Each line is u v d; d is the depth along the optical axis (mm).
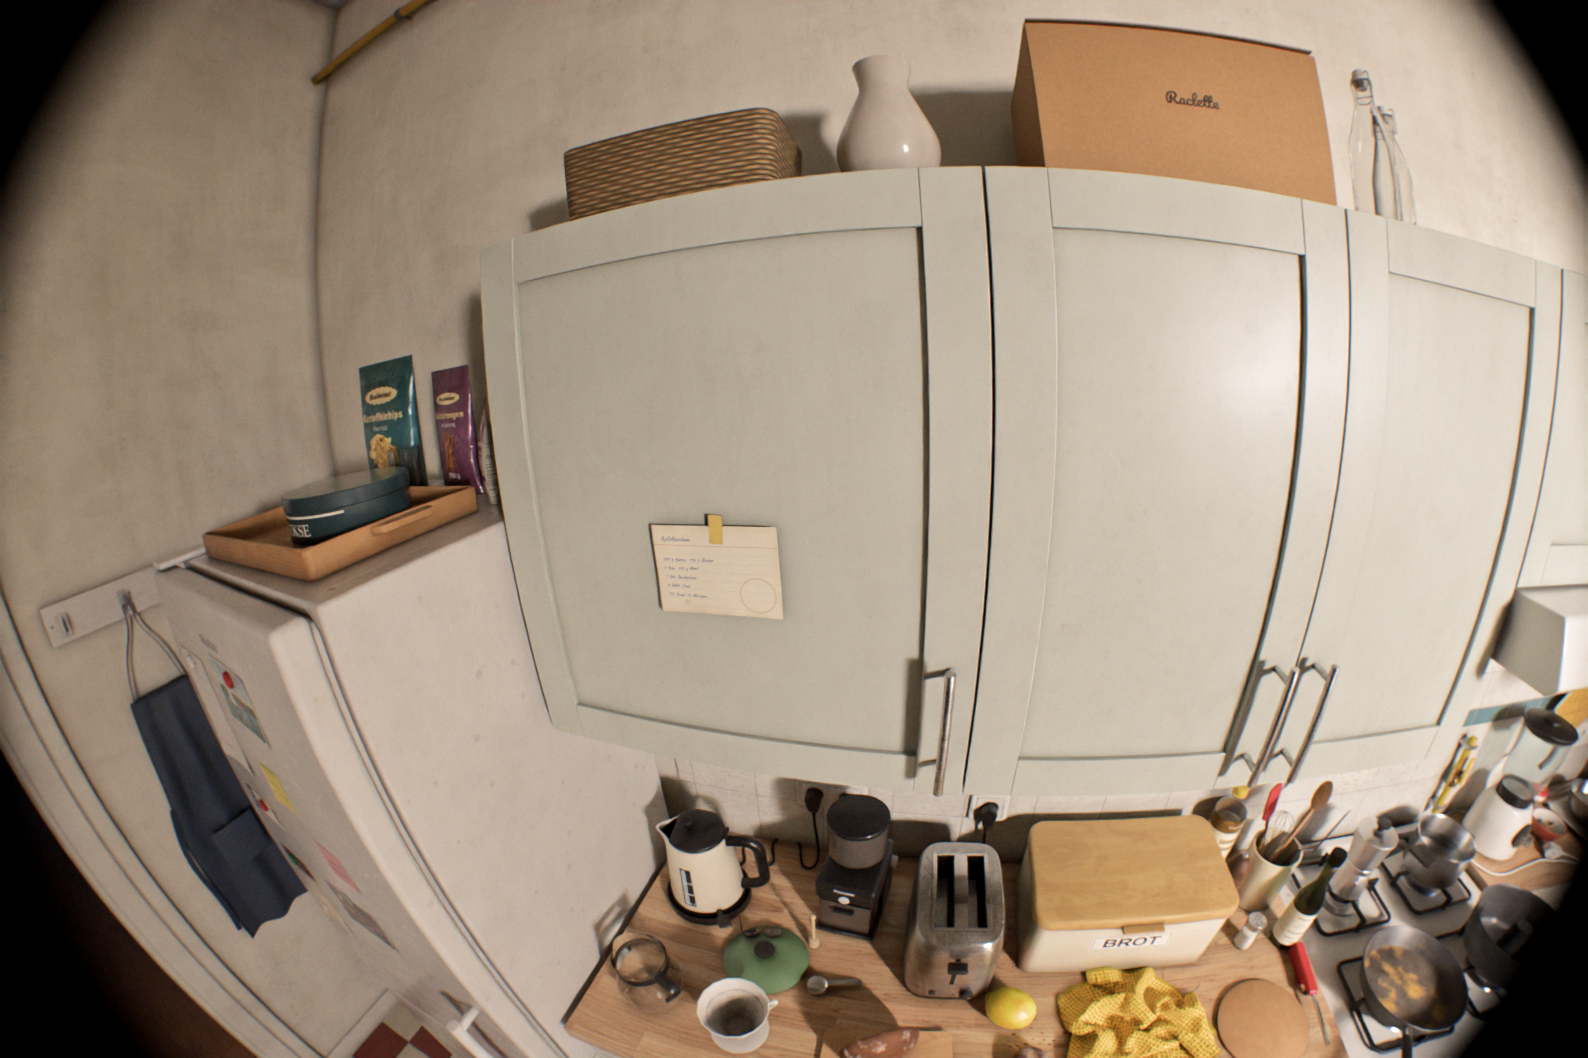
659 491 624
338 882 561
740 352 559
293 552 481
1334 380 391
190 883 677
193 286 790
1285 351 409
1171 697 530
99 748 552
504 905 632
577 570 686
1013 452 508
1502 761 618
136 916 508
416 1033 1074
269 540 643
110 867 492
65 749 467
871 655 610
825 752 652
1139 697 540
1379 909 590
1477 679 382
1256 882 717
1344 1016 434
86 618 566
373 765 482
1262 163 389
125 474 677
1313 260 368
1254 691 491
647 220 537
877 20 693
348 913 616
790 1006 744
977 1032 652
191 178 706
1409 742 434
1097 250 443
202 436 875
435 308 1052
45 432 483
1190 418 458
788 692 651
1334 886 663
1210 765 527
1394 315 353
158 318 715
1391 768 733
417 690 550
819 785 1081
